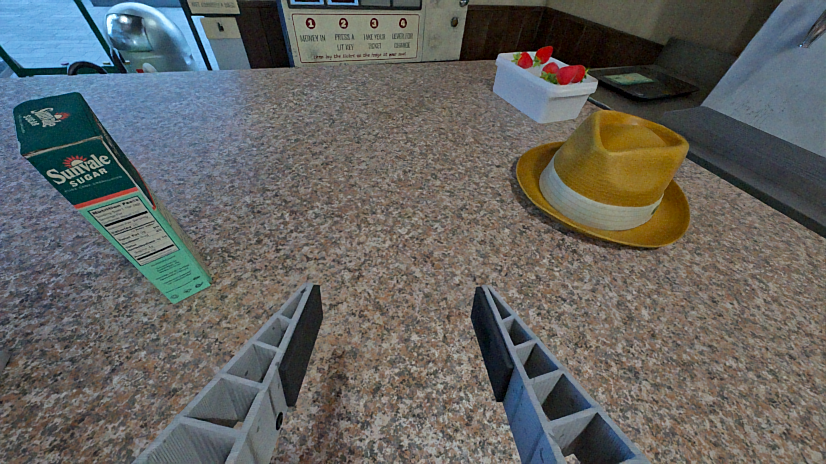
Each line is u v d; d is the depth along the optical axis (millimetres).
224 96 633
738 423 264
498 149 567
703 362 302
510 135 610
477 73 861
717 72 966
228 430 53
